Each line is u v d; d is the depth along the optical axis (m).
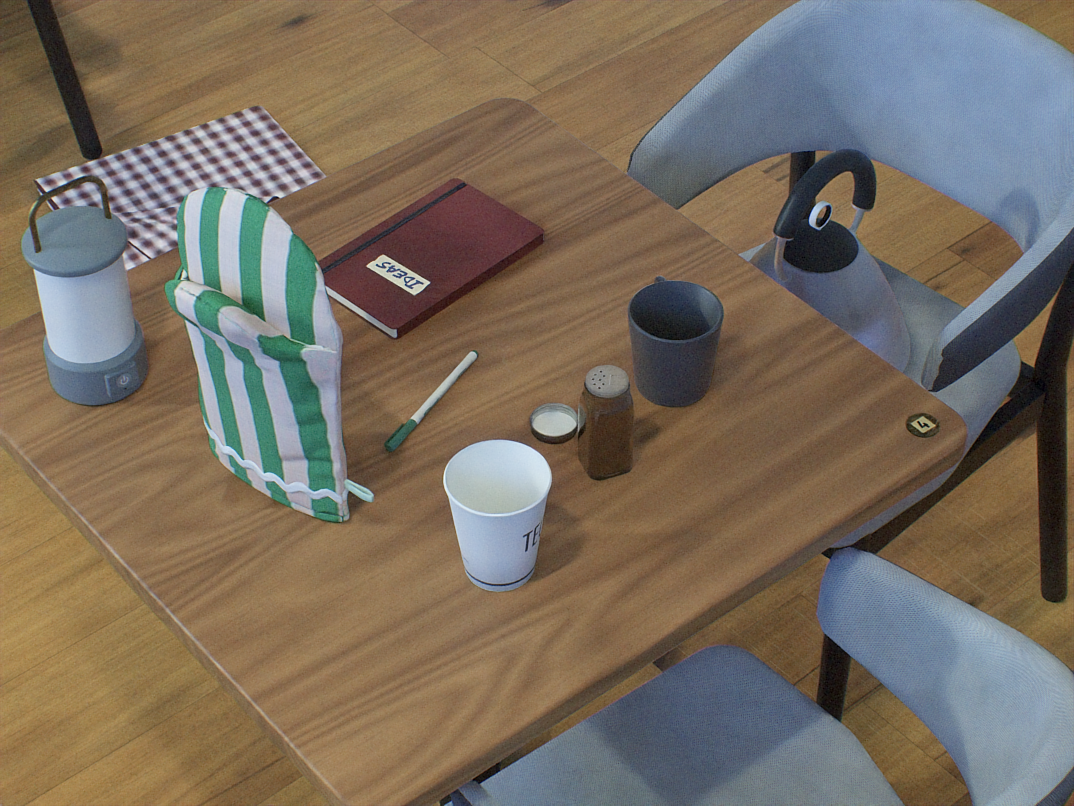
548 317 2.176
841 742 2.151
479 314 2.179
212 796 2.662
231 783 2.676
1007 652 1.889
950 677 1.960
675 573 1.929
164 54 3.805
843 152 2.379
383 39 3.841
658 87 3.740
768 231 3.458
